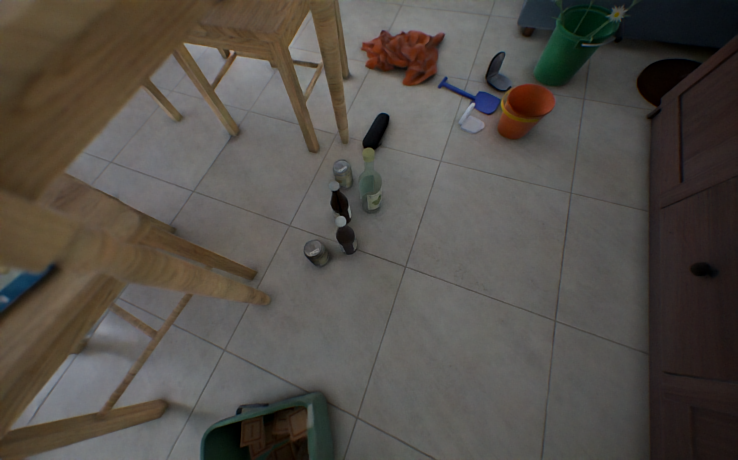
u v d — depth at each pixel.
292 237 0.932
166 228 0.952
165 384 0.787
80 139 0.289
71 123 0.279
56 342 0.442
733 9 0.920
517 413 0.684
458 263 0.843
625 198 0.875
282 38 0.686
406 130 1.069
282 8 0.684
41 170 0.269
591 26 0.986
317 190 0.998
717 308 0.570
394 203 0.947
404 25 1.320
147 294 0.900
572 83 1.079
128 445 0.738
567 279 0.796
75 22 0.232
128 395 0.786
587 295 0.774
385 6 1.392
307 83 1.228
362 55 1.266
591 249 0.823
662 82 1.009
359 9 1.403
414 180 0.976
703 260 0.626
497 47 1.199
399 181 0.980
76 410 0.784
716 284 0.586
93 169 1.139
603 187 0.897
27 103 0.247
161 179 1.087
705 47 1.083
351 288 0.843
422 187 0.961
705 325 0.581
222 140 1.140
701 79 0.803
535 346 0.736
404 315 0.797
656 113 0.957
